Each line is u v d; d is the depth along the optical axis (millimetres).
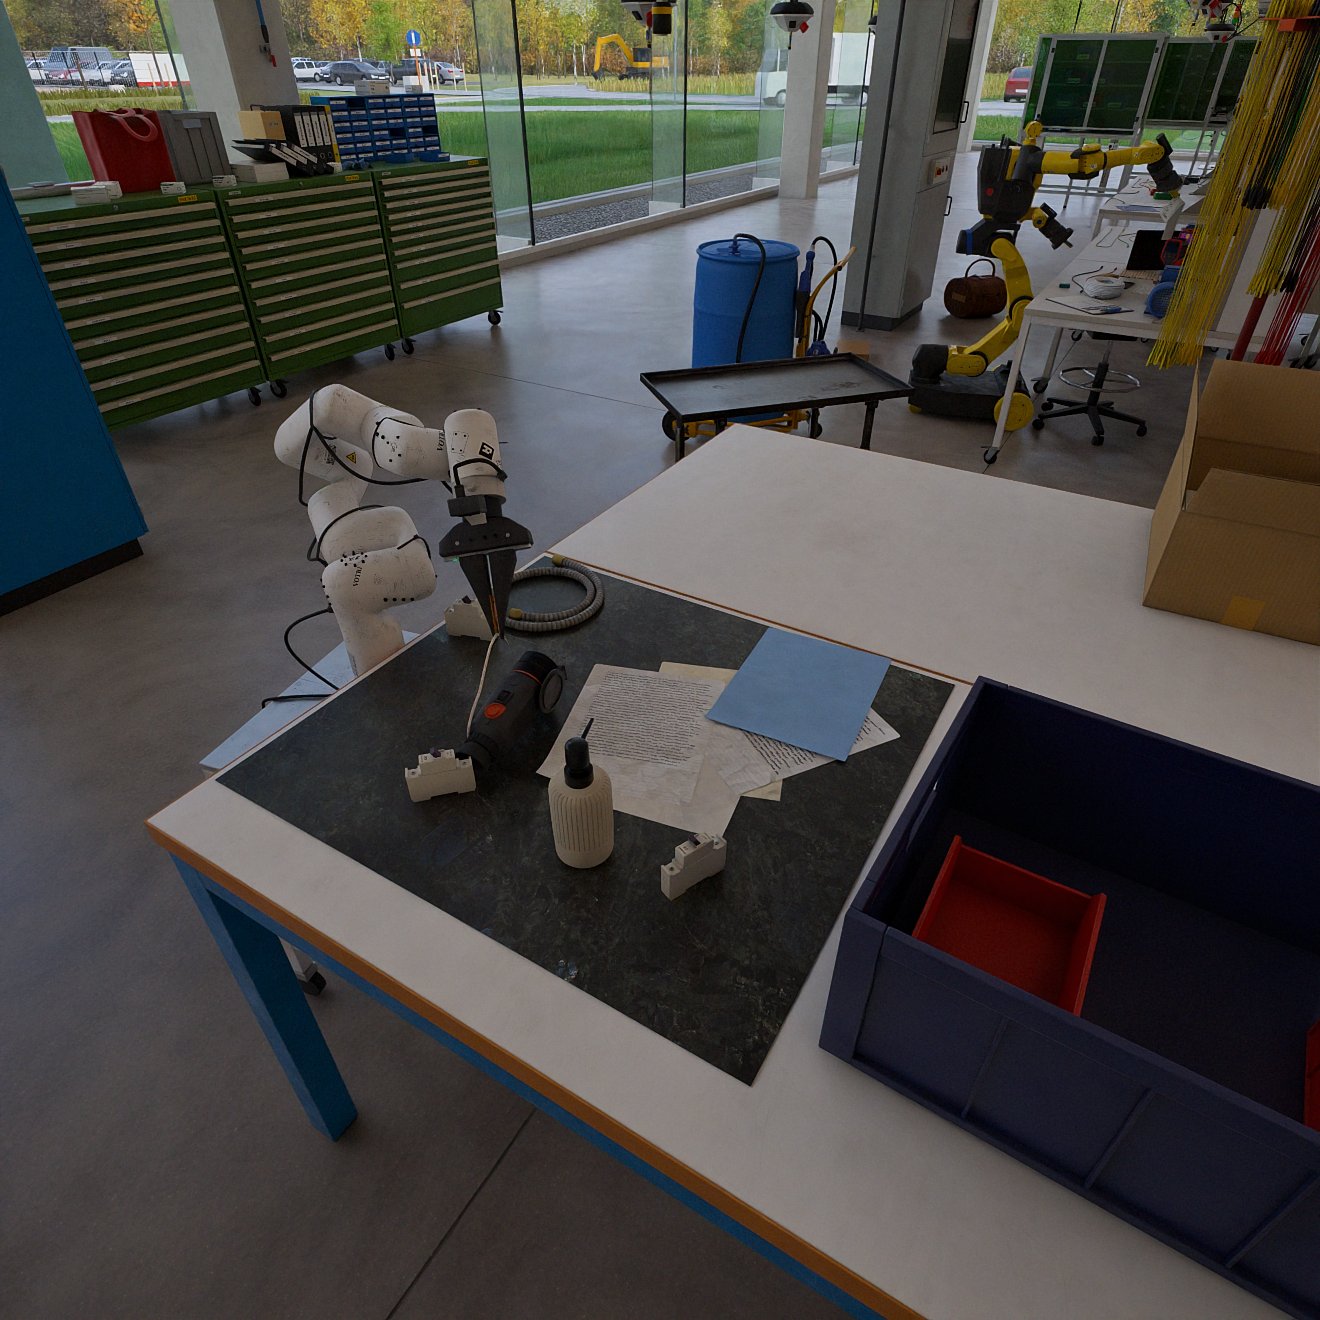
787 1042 833
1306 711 1260
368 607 1332
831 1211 711
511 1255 1408
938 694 1288
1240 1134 591
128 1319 1335
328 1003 1782
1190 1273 675
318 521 1403
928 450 4317
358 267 5090
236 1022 1747
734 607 1494
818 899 973
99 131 3954
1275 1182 595
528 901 969
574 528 3588
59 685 2681
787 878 998
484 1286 1372
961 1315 652
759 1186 726
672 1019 851
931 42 5186
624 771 1144
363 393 5023
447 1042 919
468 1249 1415
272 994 1281
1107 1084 638
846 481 1941
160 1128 1573
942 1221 705
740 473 1977
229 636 2911
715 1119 772
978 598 1521
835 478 1955
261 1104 1610
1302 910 884
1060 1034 627
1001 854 1013
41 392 2895
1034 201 11950
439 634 1418
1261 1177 600
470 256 5840
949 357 4586
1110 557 1648
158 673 2735
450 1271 1389
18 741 2461
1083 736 923
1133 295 3923
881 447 4348
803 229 9920
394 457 1211
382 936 932
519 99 7584
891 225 5830
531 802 1098
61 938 1912
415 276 5481
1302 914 887
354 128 5244
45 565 3074
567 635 1417
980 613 1480
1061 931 917
